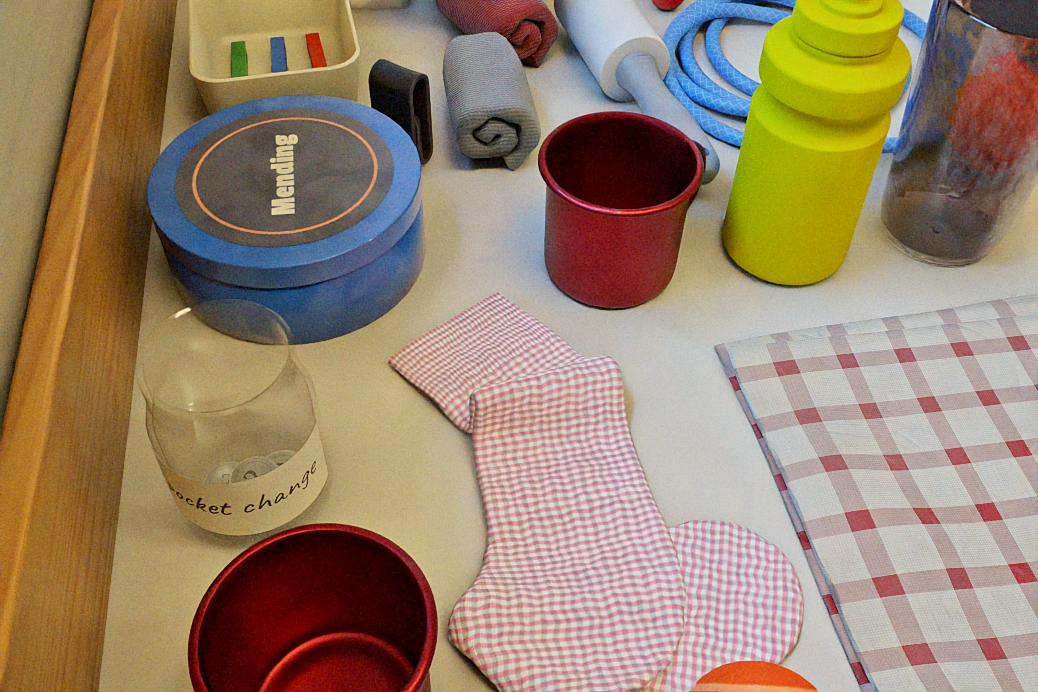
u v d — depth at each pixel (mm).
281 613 426
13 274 447
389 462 516
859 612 460
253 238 535
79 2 599
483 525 492
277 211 549
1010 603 462
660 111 657
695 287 601
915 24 781
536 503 493
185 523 491
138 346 566
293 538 397
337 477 510
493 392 501
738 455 522
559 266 581
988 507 496
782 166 542
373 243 539
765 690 376
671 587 461
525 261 614
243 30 759
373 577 414
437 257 616
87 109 544
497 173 669
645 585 460
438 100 722
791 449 516
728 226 606
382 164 577
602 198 624
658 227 544
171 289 595
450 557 481
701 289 600
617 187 617
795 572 474
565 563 472
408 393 546
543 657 431
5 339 429
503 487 499
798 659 449
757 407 536
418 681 358
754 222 578
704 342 573
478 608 442
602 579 463
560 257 575
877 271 612
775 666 391
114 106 570
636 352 567
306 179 567
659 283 583
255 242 533
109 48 583
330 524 400
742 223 588
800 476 503
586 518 489
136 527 489
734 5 775
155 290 595
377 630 449
